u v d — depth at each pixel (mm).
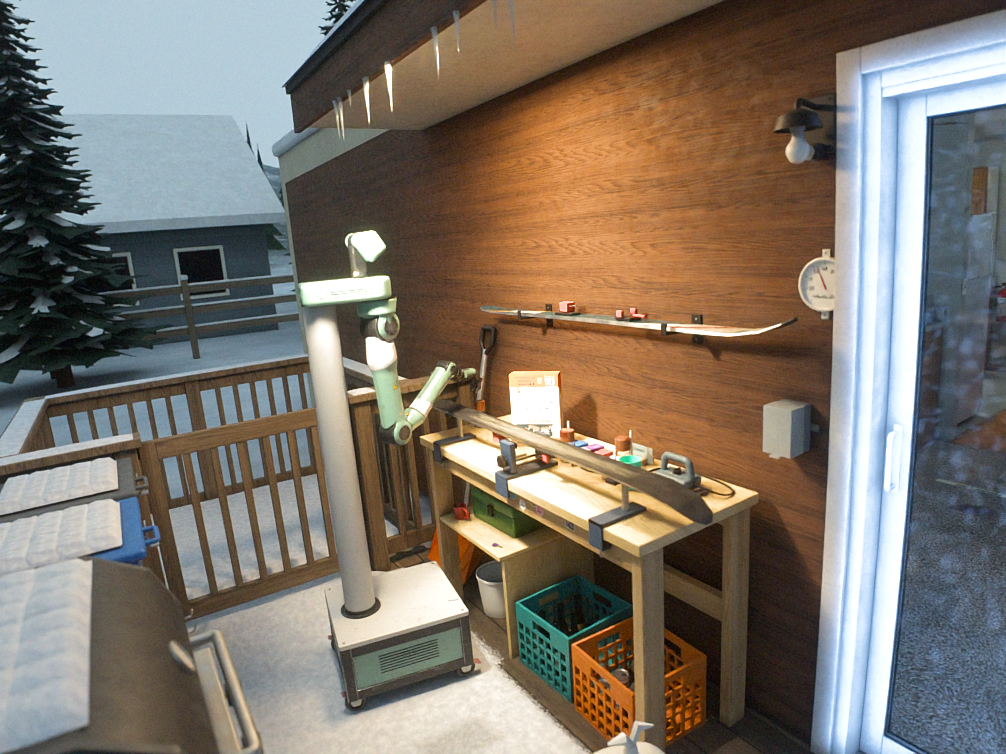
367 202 4400
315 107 2818
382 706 2344
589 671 2138
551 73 2519
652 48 2066
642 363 2378
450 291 3581
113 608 1091
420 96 2740
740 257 1930
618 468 1912
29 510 2039
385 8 2064
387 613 2437
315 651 2706
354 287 2178
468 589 3148
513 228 2942
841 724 1892
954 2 1321
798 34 1640
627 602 2706
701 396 2162
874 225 1570
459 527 2774
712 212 1988
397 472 3380
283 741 2191
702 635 2352
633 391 2447
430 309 3841
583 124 2416
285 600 2950
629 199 2284
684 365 2203
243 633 2752
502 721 2229
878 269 1590
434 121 3314
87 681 845
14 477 2277
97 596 1109
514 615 2558
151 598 1190
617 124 2265
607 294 2476
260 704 2389
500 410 3339
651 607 1795
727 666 2073
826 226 1679
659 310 2257
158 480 2762
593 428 2699
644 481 1800
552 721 2216
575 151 2483
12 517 1985
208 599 2947
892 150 1558
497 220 3045
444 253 3562
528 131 2715
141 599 1169
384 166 4052
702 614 2334
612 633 2296
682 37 1957
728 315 2007
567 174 2549
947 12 1337
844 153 1579
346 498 2332
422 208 3697
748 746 2026
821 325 1743
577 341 2687
